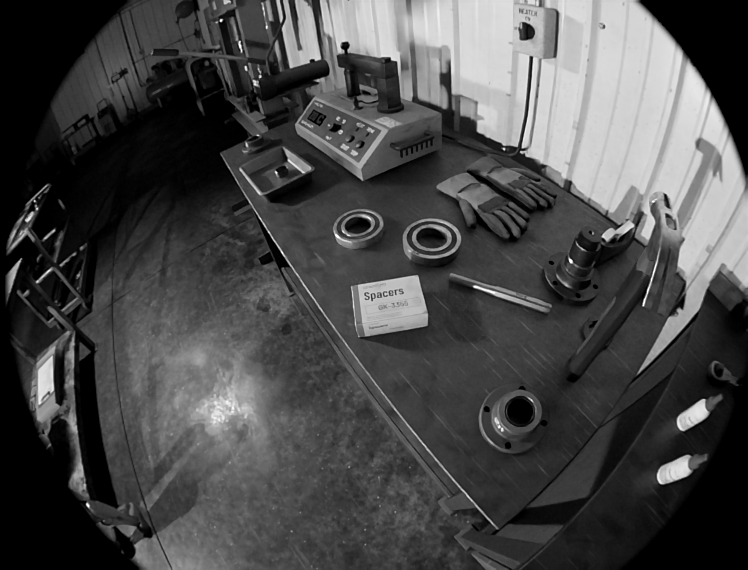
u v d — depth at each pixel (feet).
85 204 10.407
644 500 0.934
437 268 2.168
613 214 2.414
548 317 1.839
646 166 1.874
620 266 2.018
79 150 16.105
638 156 1.911
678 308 2.095
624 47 1.461
